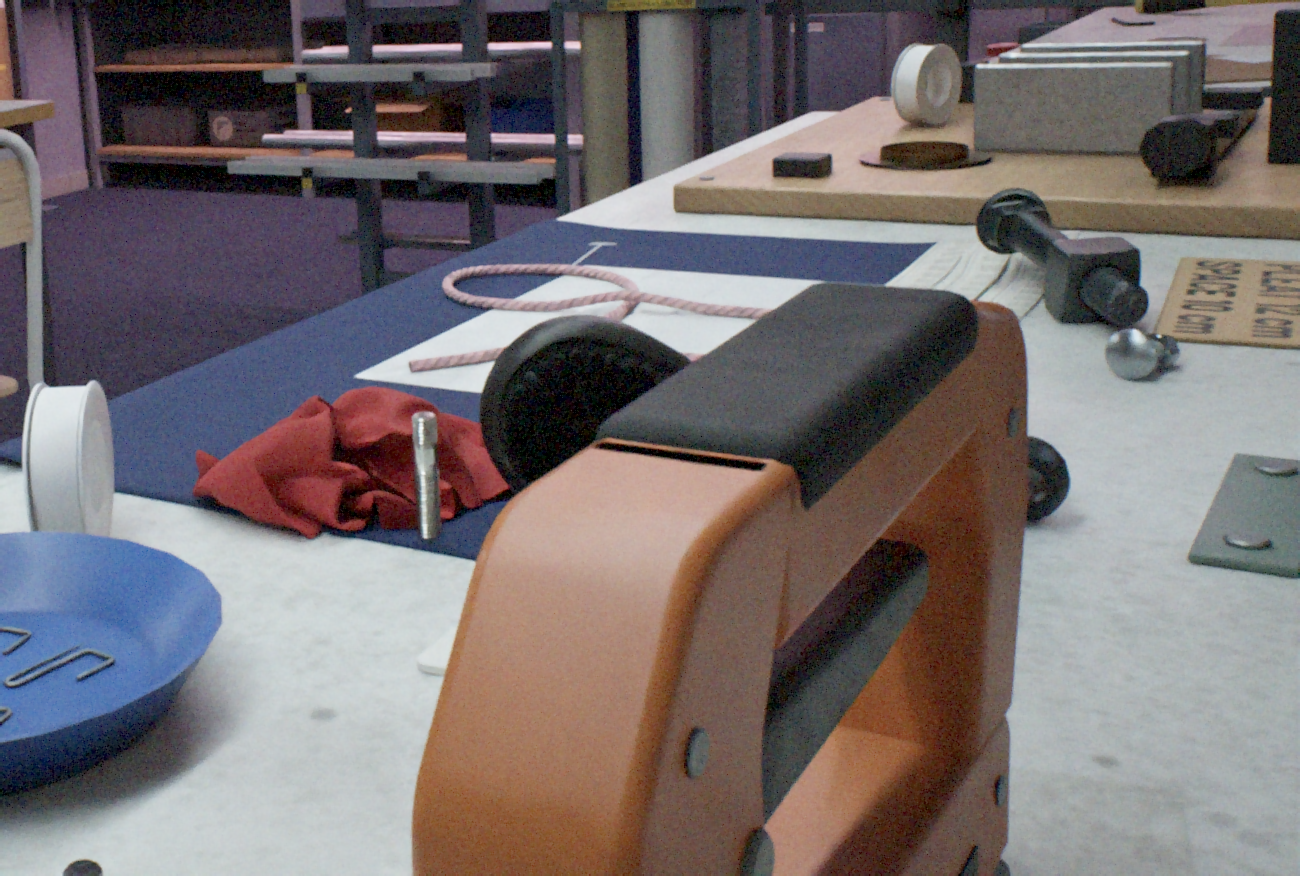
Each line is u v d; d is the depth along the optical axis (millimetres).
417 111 6281
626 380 530
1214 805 360
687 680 187
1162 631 442
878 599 266
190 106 7098
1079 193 919
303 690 448
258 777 405
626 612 190
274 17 7403
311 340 797
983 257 842
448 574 517
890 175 1017
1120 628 445
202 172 7580
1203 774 373
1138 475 552
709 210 1036
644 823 181
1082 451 578
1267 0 2304
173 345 4530
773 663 241
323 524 562
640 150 3981
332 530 558
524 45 4431
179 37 7752
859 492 235
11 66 6835
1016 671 427
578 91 5859
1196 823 354
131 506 600
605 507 203
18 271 5693
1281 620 442
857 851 271
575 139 4391
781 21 4382
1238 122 1055
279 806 391
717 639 194
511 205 6166
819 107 5340
